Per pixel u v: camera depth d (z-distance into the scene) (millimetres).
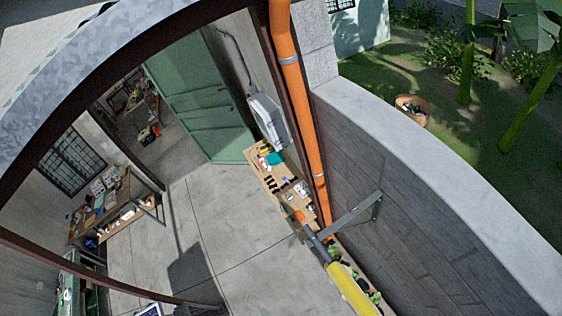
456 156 471
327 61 790
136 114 5977
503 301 256
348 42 4303
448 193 420
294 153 1790
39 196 1900
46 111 295
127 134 5270
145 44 497
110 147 2383
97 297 2123
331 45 752
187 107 2531
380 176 695
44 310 1172
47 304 1265
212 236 2570
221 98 2325
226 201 2878
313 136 982
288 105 905
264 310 1826
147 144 4420
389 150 562
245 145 2914
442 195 424
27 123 269
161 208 3095
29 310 989
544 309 145
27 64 1107
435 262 555
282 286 1972
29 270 1287
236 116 2510
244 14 961
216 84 2177
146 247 2659
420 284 732
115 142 2393
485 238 309
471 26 1179
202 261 2360
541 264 196
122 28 320
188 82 2208
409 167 508
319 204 1588
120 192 2334
